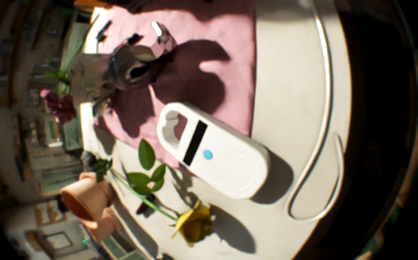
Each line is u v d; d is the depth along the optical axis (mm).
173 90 195
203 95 170
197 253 194
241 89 146
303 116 113
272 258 118
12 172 709
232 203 155
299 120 115
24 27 746
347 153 597
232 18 143
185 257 215
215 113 163
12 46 586
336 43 85
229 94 153
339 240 460
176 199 207
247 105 143
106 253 983
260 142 137
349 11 457
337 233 505
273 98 129
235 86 149
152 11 217
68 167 1691
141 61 168
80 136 1462
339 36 81
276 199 126
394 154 280
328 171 96
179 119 192
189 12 174
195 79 175
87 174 327
